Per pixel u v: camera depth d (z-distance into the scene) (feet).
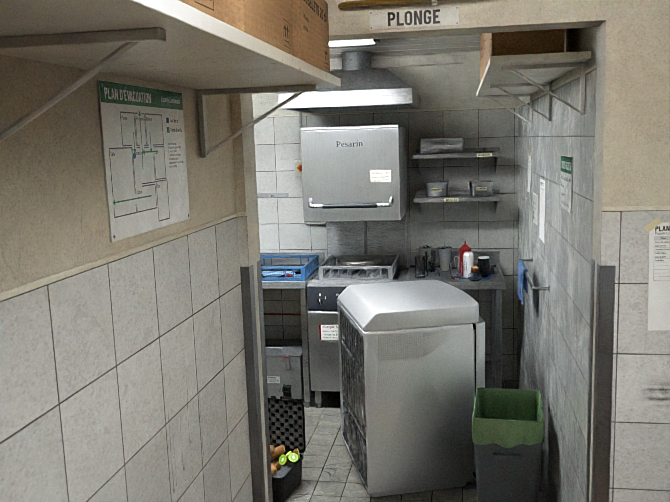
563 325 9.445
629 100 6.201
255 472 7.328
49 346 3.760
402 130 15.735
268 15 3.932
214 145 6.327
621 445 6.678
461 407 11.983
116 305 4.492
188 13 2.683
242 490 7.041
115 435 4.470
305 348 16.002
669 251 6.320
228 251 6.660
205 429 6.037
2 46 2.840
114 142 4.467
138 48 3.300
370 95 14.275
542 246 11.834
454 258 16.660
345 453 13.775
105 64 2.813
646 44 6.109
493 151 15.978
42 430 3.693
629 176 6.300
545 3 6.187
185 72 4.451
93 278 4.214
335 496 12.122
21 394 3.519
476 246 17.202
